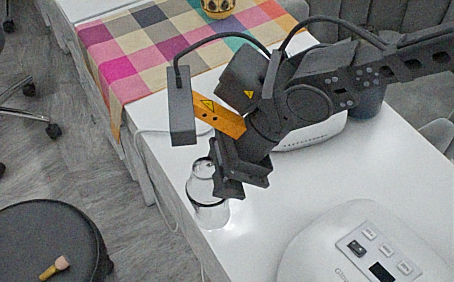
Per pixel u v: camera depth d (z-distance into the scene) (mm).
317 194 854
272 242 800
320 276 675
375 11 1554
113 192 1793
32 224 1164
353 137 931
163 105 1003
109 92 1057
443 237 793
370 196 847
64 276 1079
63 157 1905
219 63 1075
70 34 1435
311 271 683
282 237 805
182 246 1645
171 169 900
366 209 733
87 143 1945
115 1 1237
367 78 518
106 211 1743
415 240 698
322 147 919
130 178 1830
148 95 1023
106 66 1077
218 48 1106
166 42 1127
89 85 1551
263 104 567
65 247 1123
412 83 1407
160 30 1155
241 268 774
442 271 670
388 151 907
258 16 1173
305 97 538
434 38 445
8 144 1958
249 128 637
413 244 691
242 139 646
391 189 854
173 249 1640
